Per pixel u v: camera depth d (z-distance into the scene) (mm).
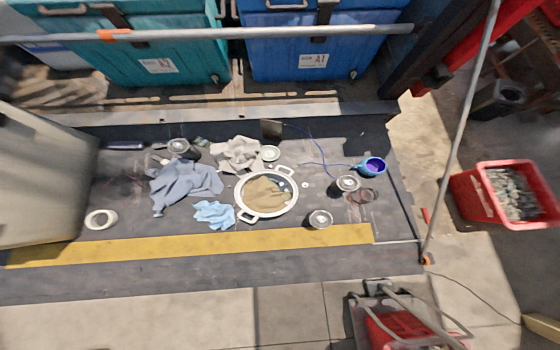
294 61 792
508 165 1304
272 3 563
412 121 1710
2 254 660
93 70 918
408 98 1788
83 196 705
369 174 728
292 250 679
